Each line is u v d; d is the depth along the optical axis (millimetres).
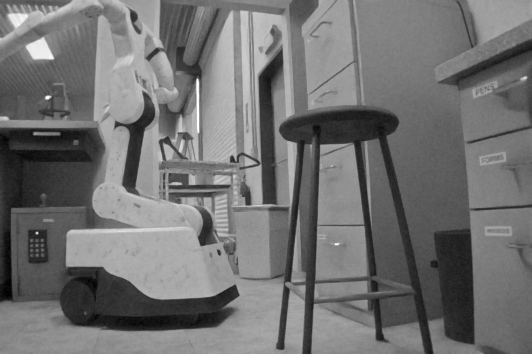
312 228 933
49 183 2514
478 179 836
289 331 1369
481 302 824
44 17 1595
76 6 1560
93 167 2608
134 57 1743
